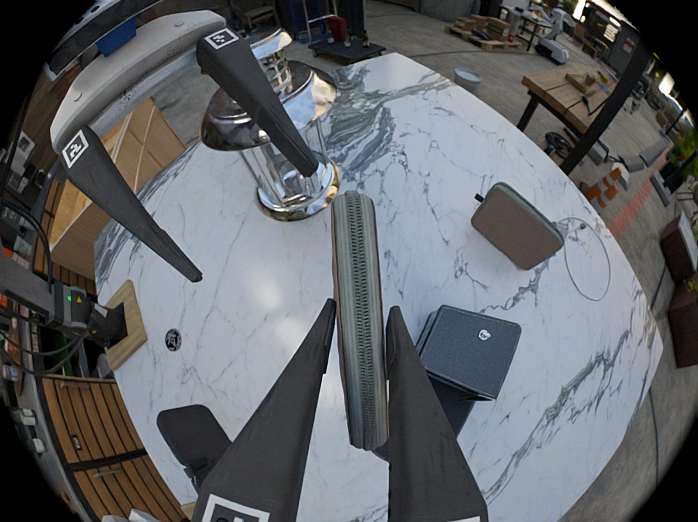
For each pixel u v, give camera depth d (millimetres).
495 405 323
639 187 1495
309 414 71
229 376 360
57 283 214
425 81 570
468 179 451
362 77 584
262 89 104
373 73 590
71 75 653
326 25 2589
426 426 66
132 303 390
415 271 399
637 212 1390
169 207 478
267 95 106
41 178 861
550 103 534
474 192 441
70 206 741
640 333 314
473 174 455
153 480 612
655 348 290
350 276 109
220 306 398
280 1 2029
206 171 500
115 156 659
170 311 399
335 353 366
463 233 415
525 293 375
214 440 289
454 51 2199
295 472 52
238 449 53
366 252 110
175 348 373
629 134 1841
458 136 491
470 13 2280
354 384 108
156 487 593
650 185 1512
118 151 673
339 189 455
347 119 519
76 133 57
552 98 513
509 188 297
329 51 1944
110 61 53
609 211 1403
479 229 403
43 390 331
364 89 560
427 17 2773
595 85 605
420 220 426
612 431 256
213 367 365
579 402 299
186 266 98
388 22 2609
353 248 108
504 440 301
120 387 350
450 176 454
